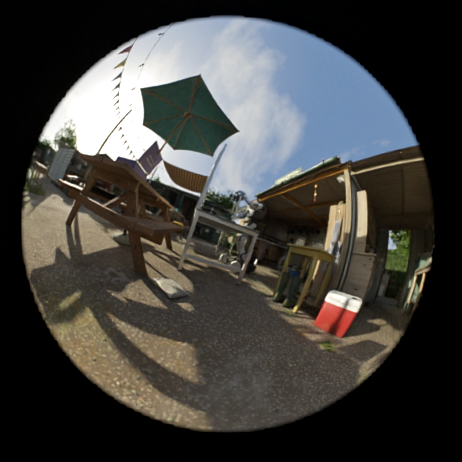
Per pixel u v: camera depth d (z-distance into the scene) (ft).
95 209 2.014
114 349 0.387
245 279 5.790
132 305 1.364
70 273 0.709
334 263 4.221
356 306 1.320
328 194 7.100
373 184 2.978
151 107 3.519
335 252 4.334
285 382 0.476
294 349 1.237
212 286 3.761
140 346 0.699
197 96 3.140
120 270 2.102
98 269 1.519
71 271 0.764
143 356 0.572
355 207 3.672
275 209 15.088
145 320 1.223
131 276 2.180
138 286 1.994
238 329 1.859
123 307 1.179
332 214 5.173
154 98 2.974
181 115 4.781
